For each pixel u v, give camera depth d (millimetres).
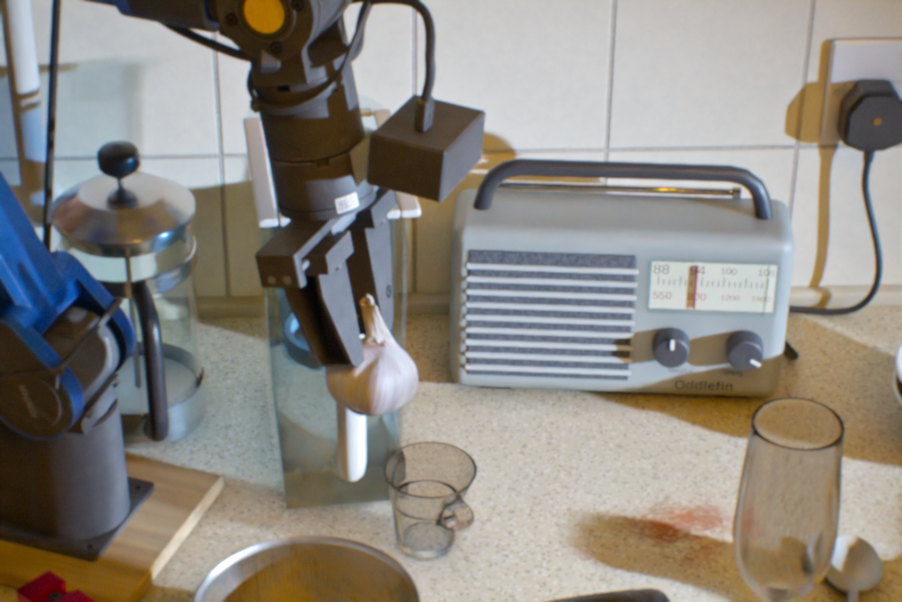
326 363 1216
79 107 1556
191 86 1551
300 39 1123
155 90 1551
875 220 1610
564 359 1527
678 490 1454
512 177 1605
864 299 1642
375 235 1233
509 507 1436
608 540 1405
